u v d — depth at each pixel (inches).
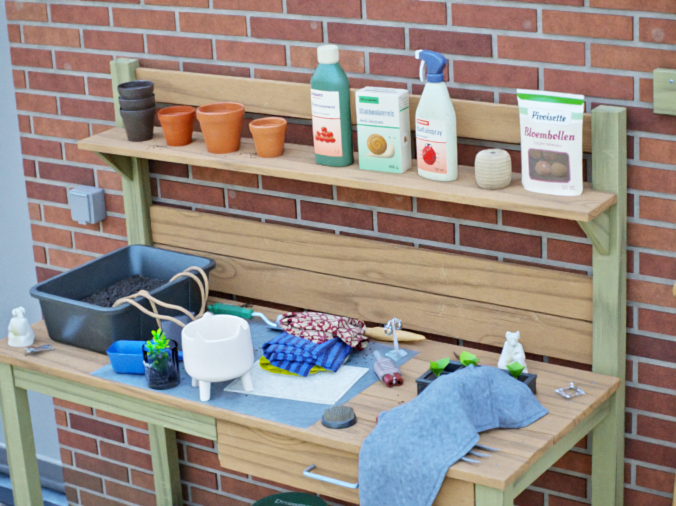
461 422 121.02
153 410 137.37
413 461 120.77
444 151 132.22
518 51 131.79
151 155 148.01
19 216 182.46
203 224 156.12
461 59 135.39
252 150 145.99
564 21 128.34
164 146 149.18
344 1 140.19
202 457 168.82
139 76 154.95
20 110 168.77
